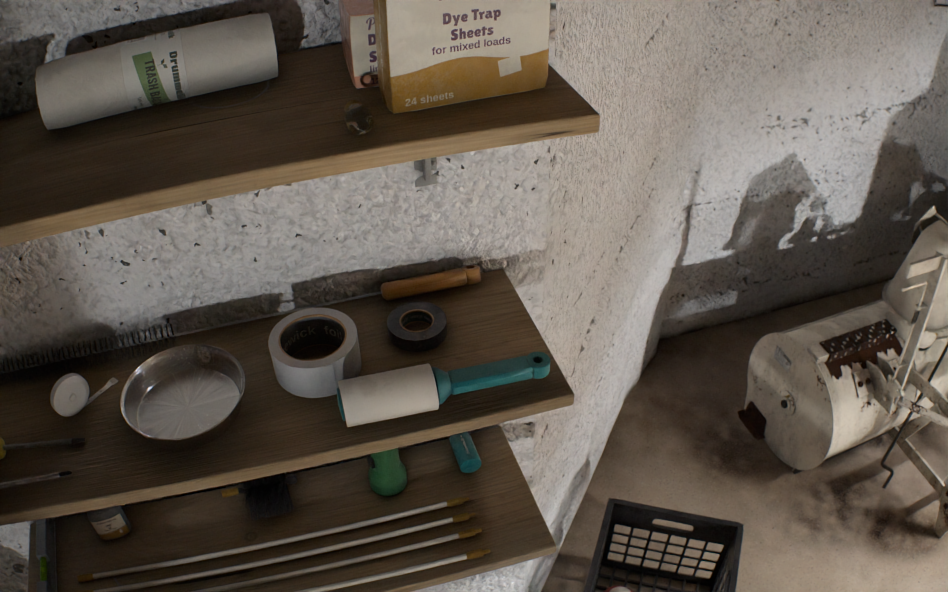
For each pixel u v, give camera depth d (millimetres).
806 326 2215
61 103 655
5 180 622
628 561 2011
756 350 2271
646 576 1973
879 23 2126
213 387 898
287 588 1052
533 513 1160
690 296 2583
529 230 1066
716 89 2107
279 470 836
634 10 1254
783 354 2140
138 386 876
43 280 866
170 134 670
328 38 821
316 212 941
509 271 1098
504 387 919
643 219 1847
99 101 671
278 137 657
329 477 1209
